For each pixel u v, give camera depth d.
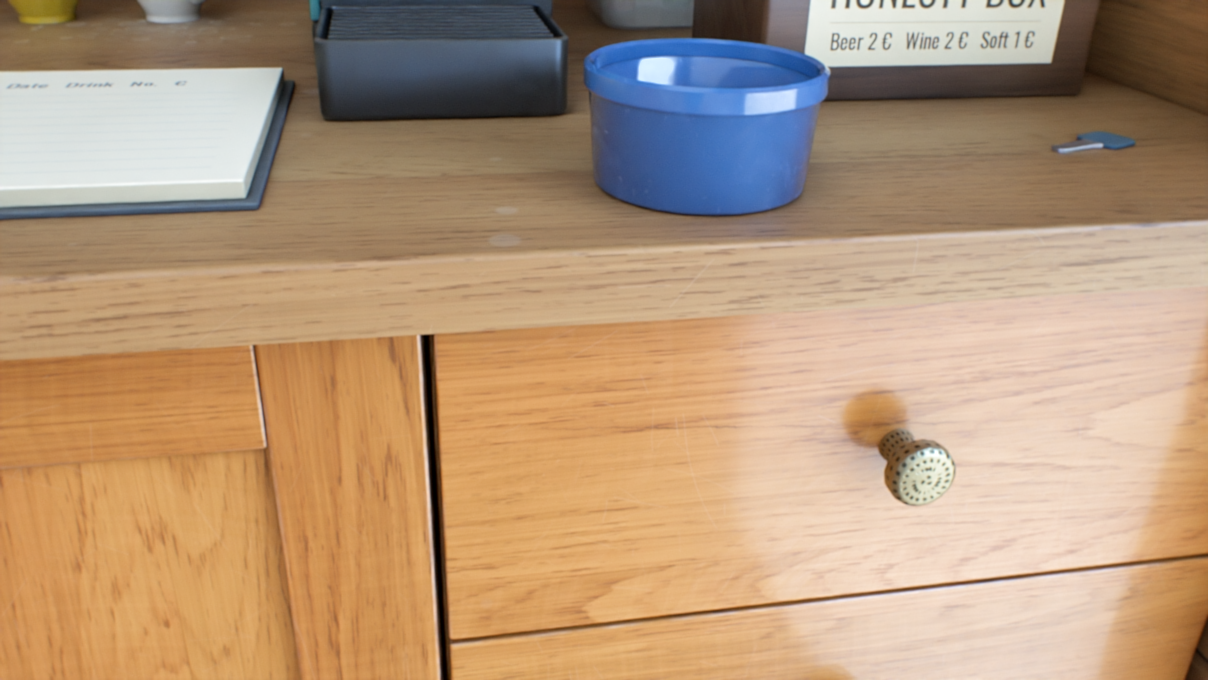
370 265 0.363
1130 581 0.568
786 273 0.396
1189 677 0.626
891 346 0.468
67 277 0.346
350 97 0.513
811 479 0.493
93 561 0.447
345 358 0.419
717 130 0.390
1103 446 0.519
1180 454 0.532
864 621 0.542
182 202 0.400
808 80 0.438
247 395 0.418
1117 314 0.484
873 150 0.499
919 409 0.487
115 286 0.349
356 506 0.451
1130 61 0.641
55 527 0.436
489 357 0.431
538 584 0.490
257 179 0.427
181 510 0.444
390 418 0.435
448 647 0.522
